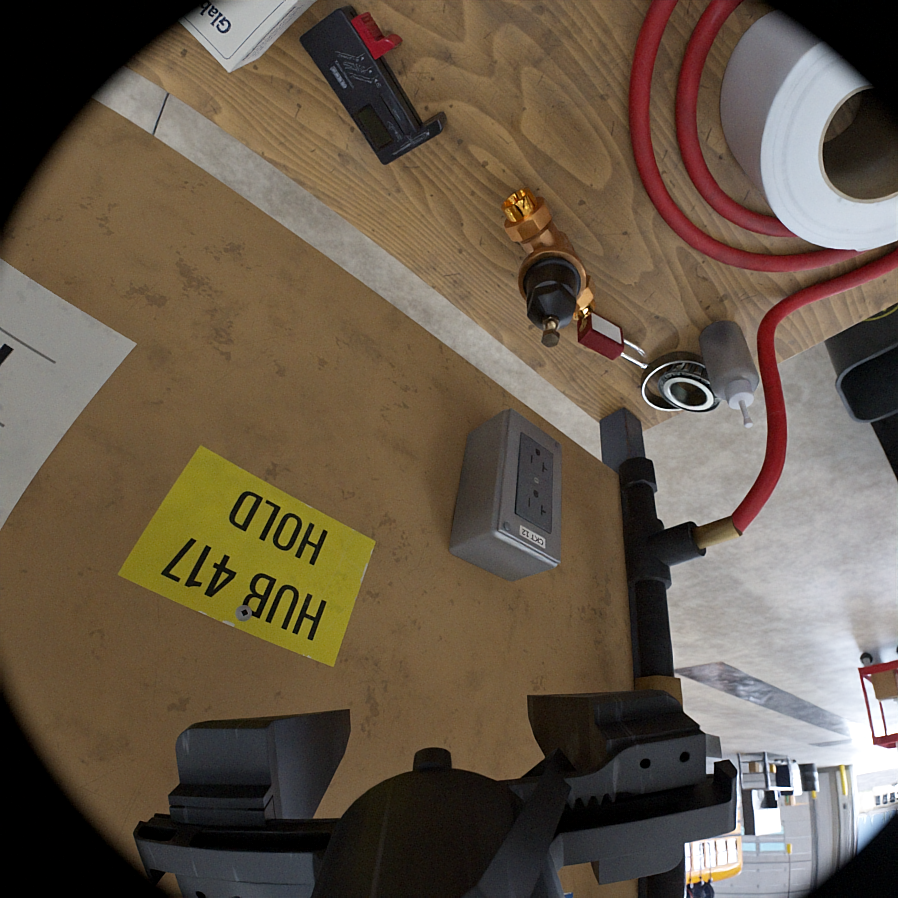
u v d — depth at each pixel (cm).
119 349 21.9
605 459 56.4
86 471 19.0
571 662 35.5
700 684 516.8
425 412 35.6
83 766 14.7
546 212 37.4
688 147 33.3
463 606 30.6
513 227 37.9
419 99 33.9
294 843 11.4
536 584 36.4
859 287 41.6
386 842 8.3
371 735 23.2
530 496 31.5
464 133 35.8
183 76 32.5
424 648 27.4
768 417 37.8
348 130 36.2
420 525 30.9
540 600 35.9
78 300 21.2
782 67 22.3
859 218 27.3
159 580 19.5
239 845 11.3
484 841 8.4
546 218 37.6
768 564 268.7
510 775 27.7
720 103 31.4
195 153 115.7
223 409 24.8
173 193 27.4
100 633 17.1
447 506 33.2
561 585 38.4
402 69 32.3
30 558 16.3
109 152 25.0
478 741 27.2
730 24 27.0
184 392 23.6
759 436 183.0
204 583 20.7
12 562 15.7
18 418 17.6
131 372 22.0
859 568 263.6
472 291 47.7
